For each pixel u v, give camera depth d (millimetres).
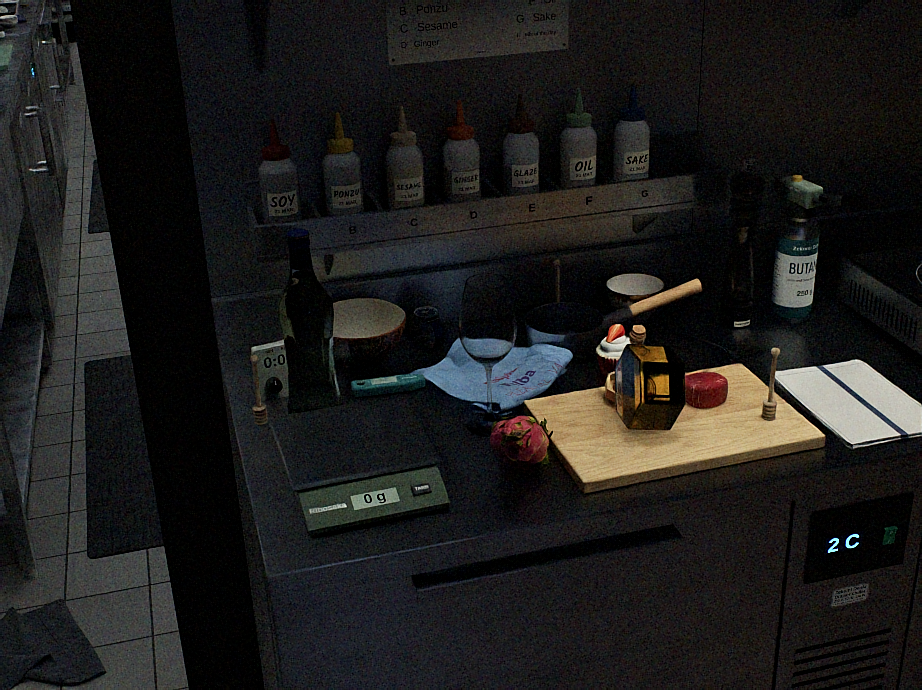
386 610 1496
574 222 1921
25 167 3811
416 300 2004
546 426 1664
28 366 3545
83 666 2600
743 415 1674
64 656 2638
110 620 2757
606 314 1930
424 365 1896
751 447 1594
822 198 1866
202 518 2091
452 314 2034
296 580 1415
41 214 4090
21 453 3075
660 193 1942
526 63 1902
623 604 1601
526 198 1880
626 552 1519
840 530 1648
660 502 1519
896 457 1598
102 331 4244
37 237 3853
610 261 2076
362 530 1482
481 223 1877
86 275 4744
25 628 2723
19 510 2821
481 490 1556
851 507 1635
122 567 2944
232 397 1818
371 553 1437
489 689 1599
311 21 1783
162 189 1829
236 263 1910
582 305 1959
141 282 1881
